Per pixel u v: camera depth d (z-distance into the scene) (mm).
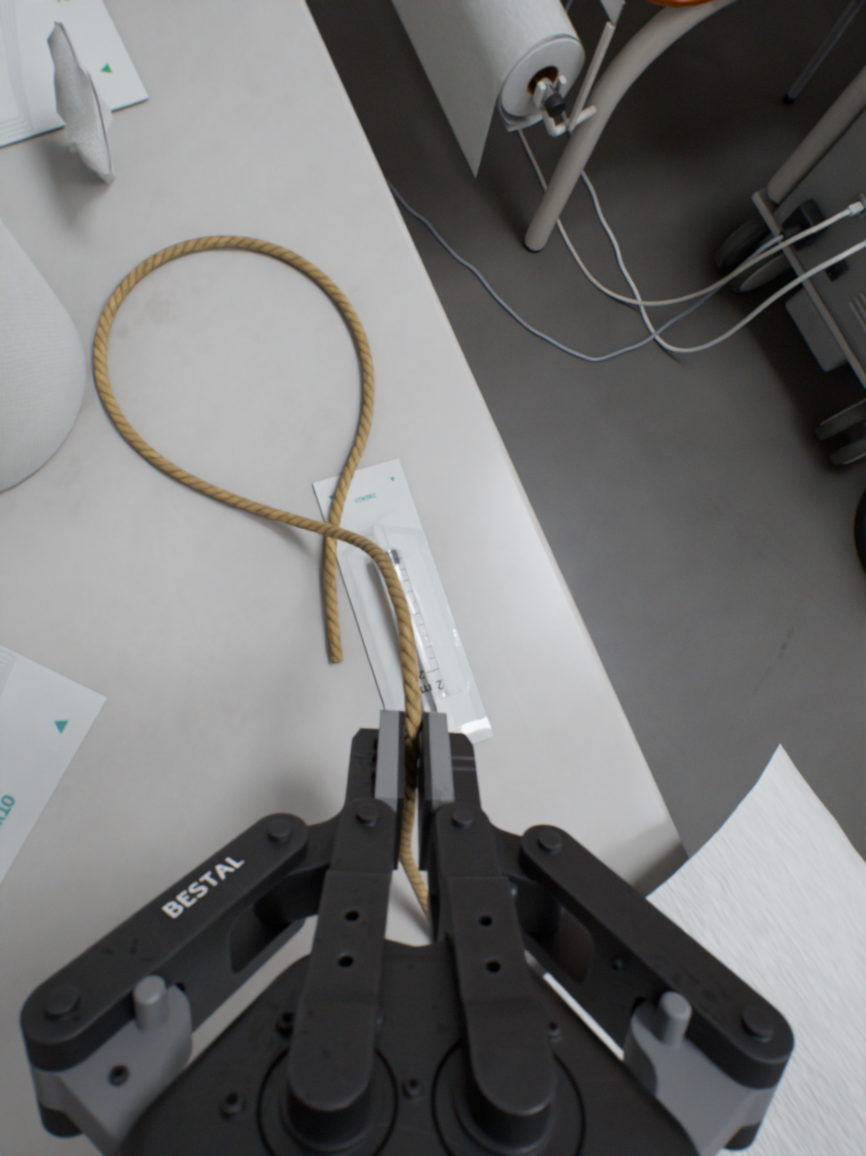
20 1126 231
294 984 123
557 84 874
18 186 284
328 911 130
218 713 259
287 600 269
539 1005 115
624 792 271
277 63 306
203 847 251
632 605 1203
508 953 125
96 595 261
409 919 255
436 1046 116
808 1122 234
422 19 984
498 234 1292
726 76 1404
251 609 267
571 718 273
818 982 246
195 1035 241
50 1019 114
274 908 153
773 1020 123
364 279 294
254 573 269
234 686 261
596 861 152
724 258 1257
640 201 1336
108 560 264
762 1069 117
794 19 1446
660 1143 105
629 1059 128
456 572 278
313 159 300
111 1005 116
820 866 267
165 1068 117
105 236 285
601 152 1344
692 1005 124
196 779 255
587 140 1034
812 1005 243
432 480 283
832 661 1226
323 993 116
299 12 311
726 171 1367
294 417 281
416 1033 117
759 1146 231
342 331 289
